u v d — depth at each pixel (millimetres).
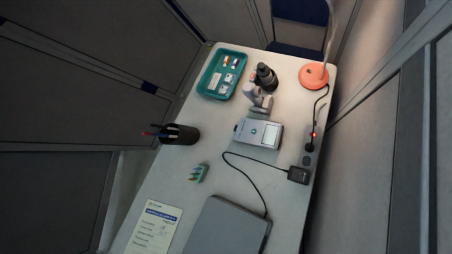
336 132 569
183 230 440
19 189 781
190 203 461
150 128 1156
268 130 466
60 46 691
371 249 180
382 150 211
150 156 1247
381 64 278
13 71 596
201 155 504
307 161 451
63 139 746
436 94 140
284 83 571
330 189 447
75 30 724
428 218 116
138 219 454
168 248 428
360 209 232
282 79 577
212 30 1314
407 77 185
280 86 568
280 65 596
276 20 1021
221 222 421
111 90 896
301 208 444
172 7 1122
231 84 573
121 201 1152
